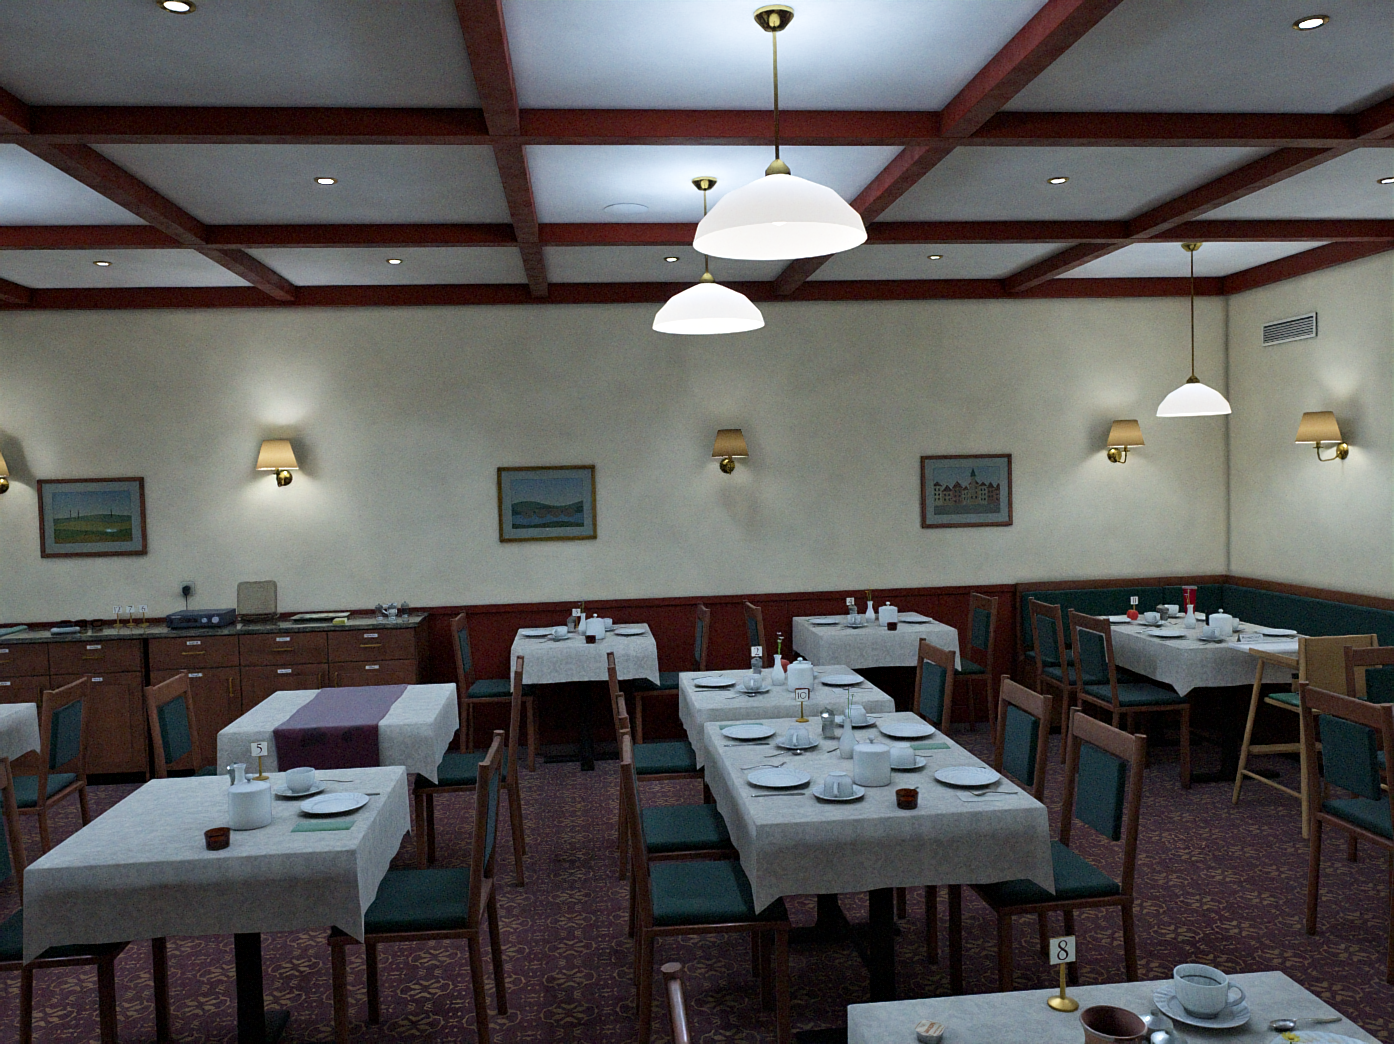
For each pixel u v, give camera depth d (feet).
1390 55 10.763
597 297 22.063
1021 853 9.703
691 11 9.286
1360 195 16.498
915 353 23.021
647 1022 9.809
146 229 16.212
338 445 21.876
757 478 22.778
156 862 8.943
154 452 21.517
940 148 12.490
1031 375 23.301
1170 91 11.629
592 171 14.046
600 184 14.679
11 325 21.152
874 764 10.418
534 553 22.362
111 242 16.169
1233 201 16.653
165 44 9.666
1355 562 20.004
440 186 14.555
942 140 12.166
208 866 8.986
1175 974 5.971
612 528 22.507
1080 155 13.942
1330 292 20.434
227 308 21.553
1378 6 9.582
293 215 15.891
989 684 21.325
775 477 22.816
